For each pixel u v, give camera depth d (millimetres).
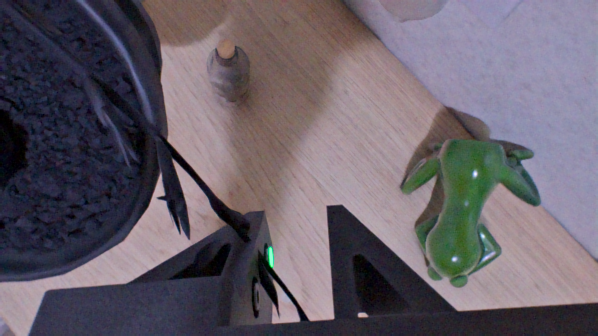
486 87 477
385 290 113
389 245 515
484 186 460
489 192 467
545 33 378
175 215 92
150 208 504
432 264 481
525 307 75
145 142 176
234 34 551
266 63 547
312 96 543
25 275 193
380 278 113
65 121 174
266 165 523
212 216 507
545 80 411
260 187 517
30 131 172
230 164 520
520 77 432
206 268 109
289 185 520
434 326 74
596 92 379
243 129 529
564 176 478
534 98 436
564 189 492
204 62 542
